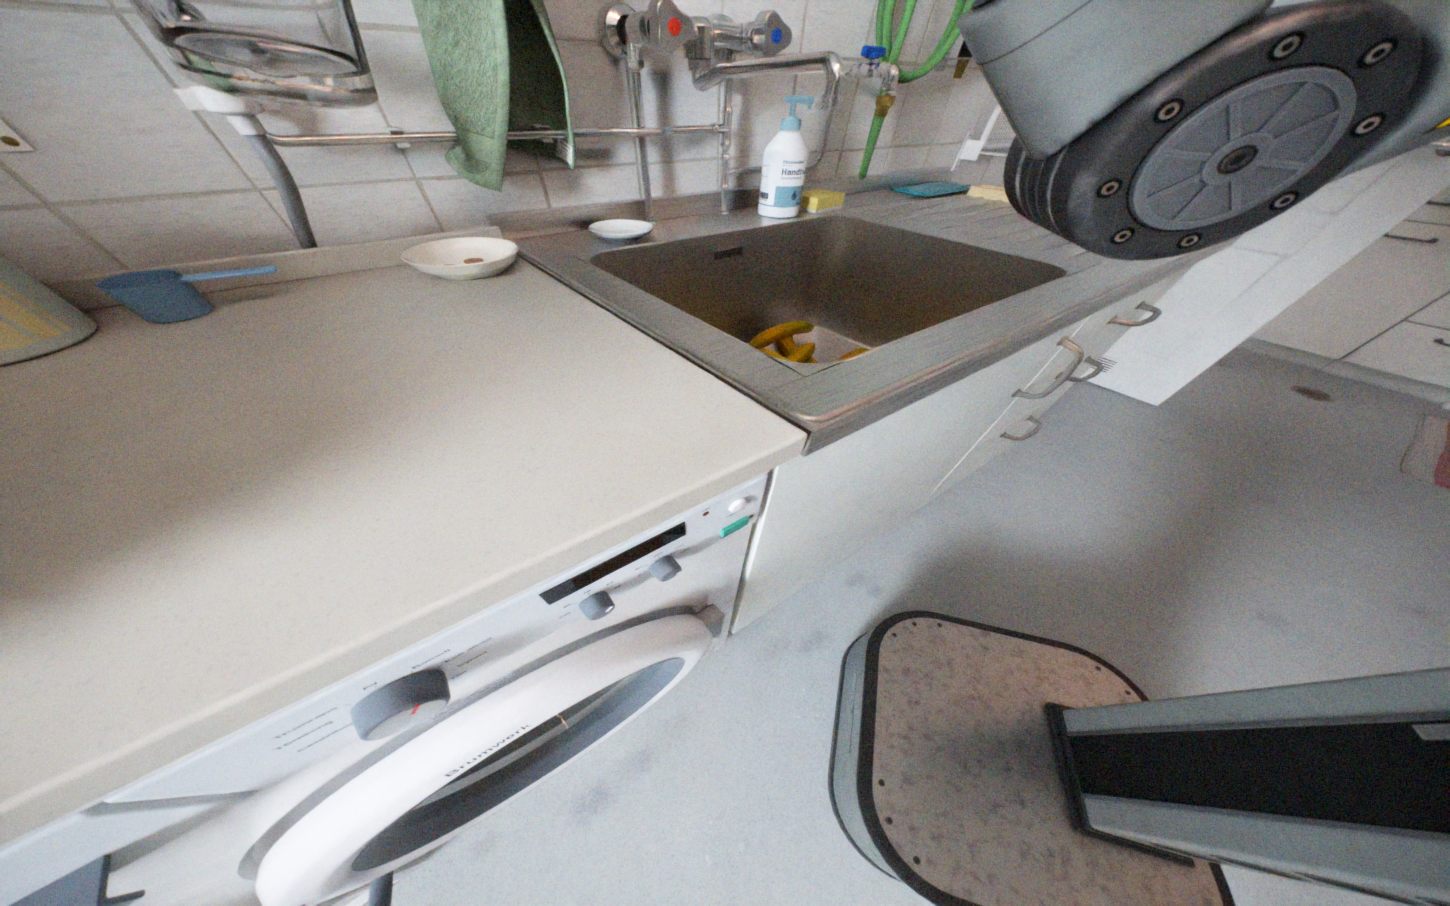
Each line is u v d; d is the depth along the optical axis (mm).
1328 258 1233
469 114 470
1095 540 1210
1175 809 463
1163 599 1073
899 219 787
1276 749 397
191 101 315
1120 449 1522
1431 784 308
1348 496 1366
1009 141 1149
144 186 417
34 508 228
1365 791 337
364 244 493
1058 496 1338
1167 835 463
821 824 732
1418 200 1087
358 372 338
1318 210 1209
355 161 486
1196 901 515
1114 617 1033
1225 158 162
